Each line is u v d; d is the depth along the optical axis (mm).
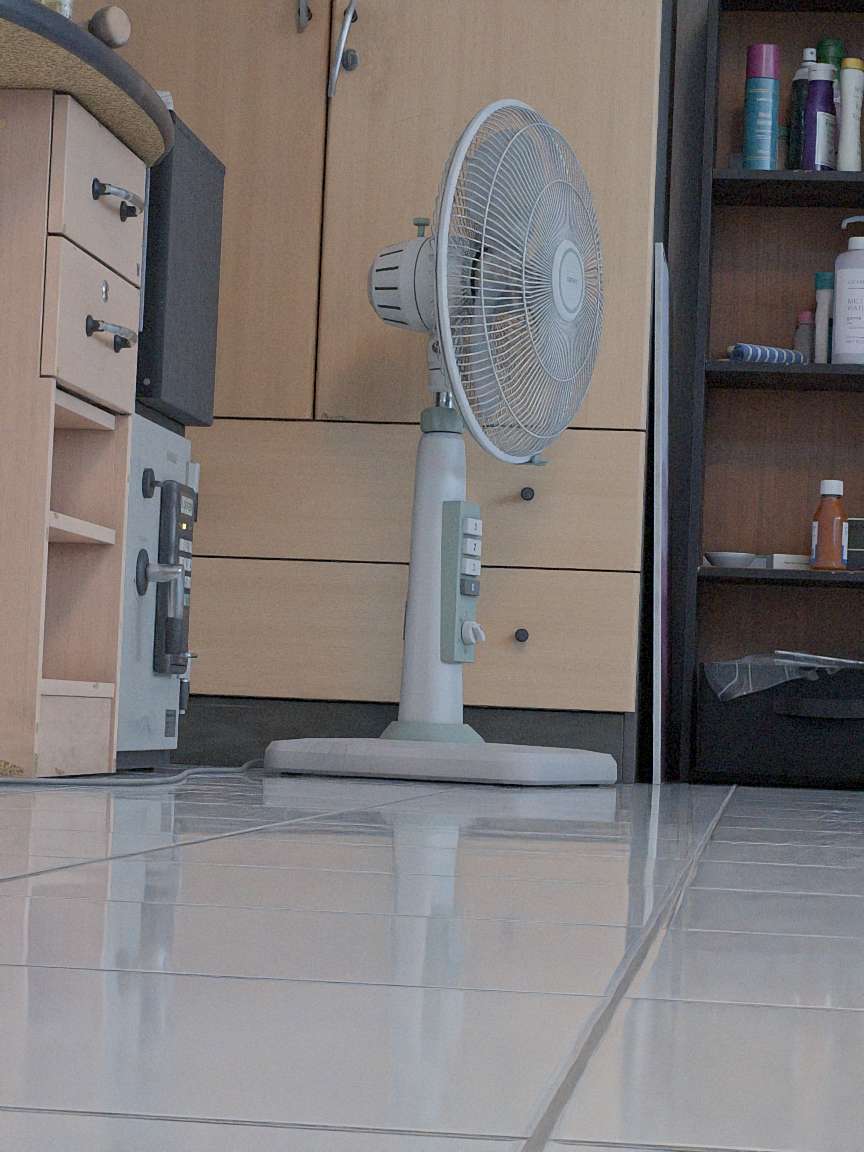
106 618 3163
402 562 3873
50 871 1370
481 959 977
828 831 2349
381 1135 562
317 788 2985
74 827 1848
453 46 3900
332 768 3490
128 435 3172
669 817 2532
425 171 3896
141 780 2832
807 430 4314
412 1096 621
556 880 1473
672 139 4382
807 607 4300
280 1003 804
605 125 3870
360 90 3912
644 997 866
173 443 3438
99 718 3104
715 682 3989
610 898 1342
